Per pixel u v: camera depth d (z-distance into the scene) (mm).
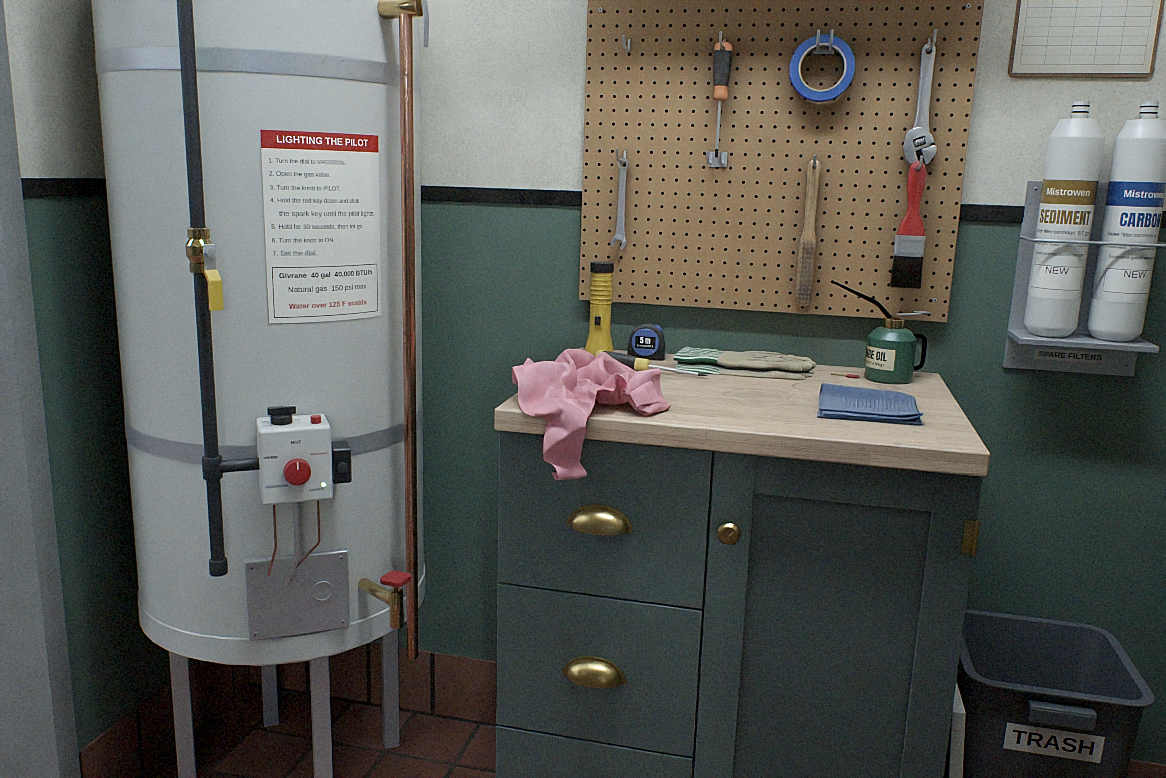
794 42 1697
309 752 2049
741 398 1526
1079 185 1572
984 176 1691
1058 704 1545
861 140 1705
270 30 1413
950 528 1310
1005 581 1833
